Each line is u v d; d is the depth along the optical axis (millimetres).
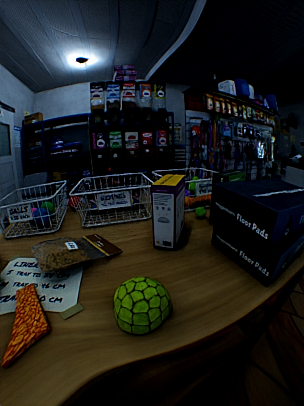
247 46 1740
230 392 481
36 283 258
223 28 1494
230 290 253
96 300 246
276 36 1655
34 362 138
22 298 198
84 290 266
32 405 120
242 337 534
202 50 1961
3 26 1513
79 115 2848
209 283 278
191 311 222
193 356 491
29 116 2485
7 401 125
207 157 2205
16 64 1901
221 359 465
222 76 3084
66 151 3014
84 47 1711
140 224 527
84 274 308
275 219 206
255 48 1774
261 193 285
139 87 1974
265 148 2659
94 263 345
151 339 176
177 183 349
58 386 124
